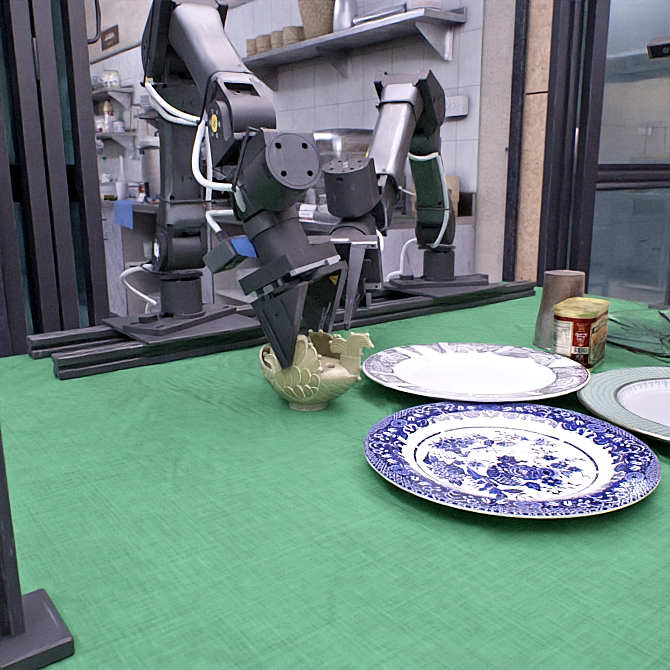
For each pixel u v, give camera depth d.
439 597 0.434
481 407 0.715
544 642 0.392
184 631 0.404
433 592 0.439
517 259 2.606
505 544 0.494
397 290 1.342
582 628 0.404
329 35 2.975
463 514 0.538
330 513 0.541
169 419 0.747
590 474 0.589
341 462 0.635
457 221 2.687
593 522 0.524
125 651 0.387
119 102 5.726
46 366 0.953
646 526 0.518
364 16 2.872
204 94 0.773
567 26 2.342
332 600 0.432
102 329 1.038
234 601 0.431
